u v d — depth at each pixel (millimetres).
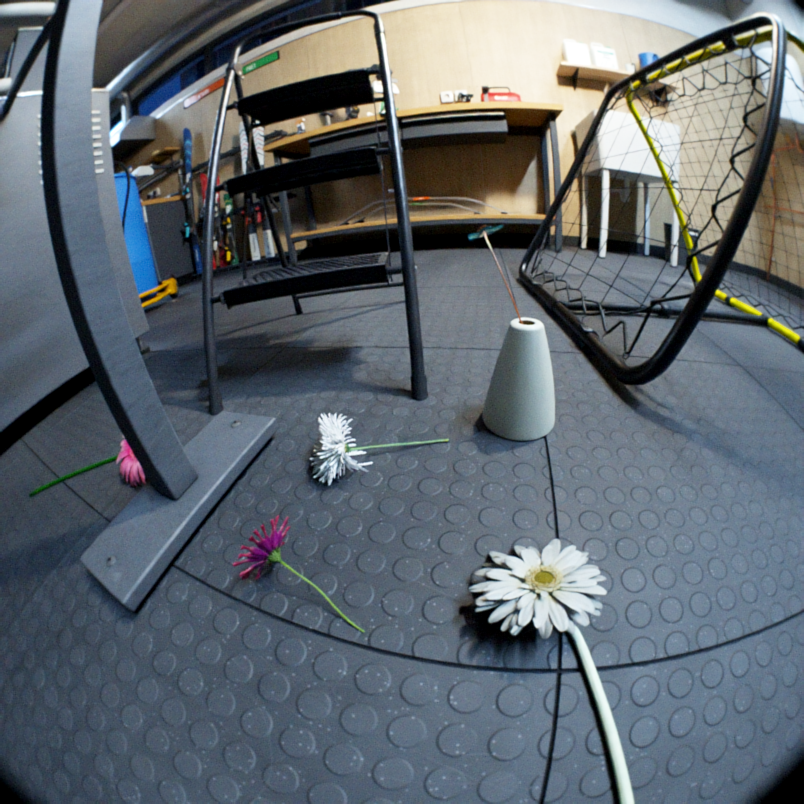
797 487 165
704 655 102
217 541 265
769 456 221
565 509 259
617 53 1074
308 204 2273
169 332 1032
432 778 92
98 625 161
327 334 735
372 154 435
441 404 436
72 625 150
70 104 99
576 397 409
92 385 689
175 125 2124
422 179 2042
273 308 1050
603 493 264
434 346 607
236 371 615
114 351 206
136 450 249
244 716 126
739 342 496
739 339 509
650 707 91
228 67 416
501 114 1351
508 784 79
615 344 542
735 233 219
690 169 1337
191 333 951
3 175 263
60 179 123
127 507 262
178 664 152
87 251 167
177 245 2518
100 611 175
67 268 158
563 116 1515
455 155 1890
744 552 151
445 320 731
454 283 1060
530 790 72
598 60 1092
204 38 1557
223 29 1521
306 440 397
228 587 221
